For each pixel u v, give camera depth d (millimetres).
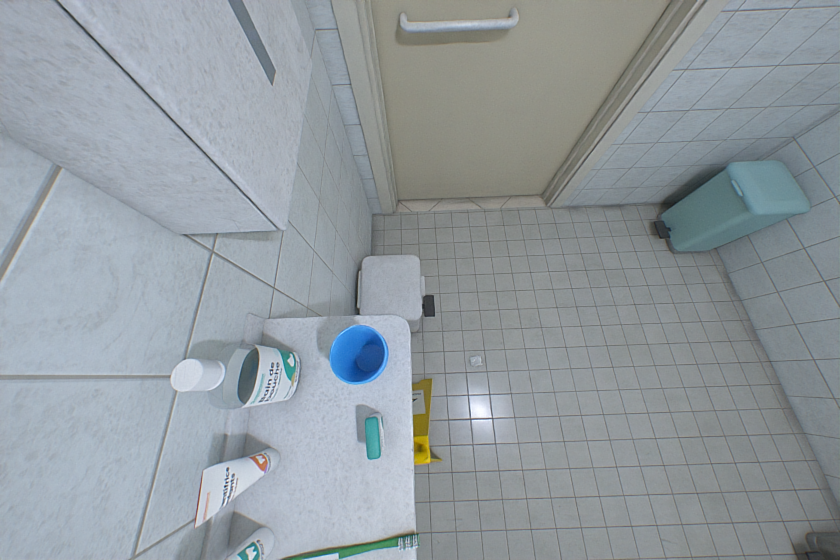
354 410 387
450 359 1288
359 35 750
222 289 351
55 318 189
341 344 341
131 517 232
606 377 1246
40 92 145
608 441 1156
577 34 843
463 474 1125
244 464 306
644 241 1488
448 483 1115
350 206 1066
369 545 330
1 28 119
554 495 1094
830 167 1051
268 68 258
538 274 1432
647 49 860
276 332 429
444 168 1370
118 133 170
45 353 183
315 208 690
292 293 546
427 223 1556
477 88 992
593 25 822
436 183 1475
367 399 392
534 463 1134
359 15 718
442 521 1071
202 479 256
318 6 695
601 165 1272
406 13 780
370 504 348
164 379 267
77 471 197
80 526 198
